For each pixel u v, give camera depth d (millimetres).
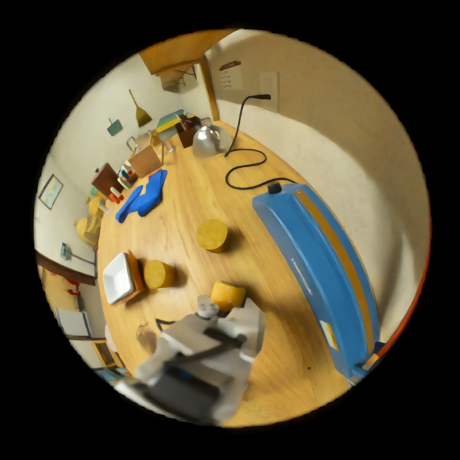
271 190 188
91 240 1081
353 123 74
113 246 256
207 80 283
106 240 272
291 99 144
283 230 154
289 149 262
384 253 102
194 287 194
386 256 97
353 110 56
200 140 304
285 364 110
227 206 254
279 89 142
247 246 214
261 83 156
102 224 311
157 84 647
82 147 572
